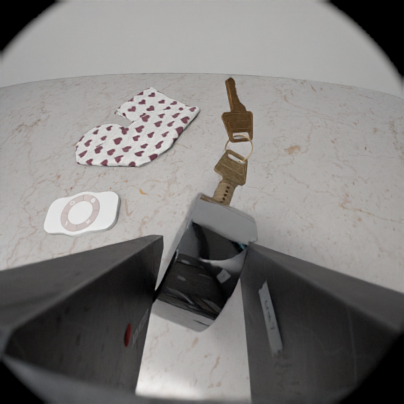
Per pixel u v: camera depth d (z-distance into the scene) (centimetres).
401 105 33.5
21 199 31.1
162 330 19.9
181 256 8.8
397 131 30.0
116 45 42.5
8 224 28.8
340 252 21.7
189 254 8.8
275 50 36.3
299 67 37.6
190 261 8.8
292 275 5.0
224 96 38.5
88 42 42.9
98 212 27.0
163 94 40.3
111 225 26.0
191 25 36.2
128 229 26.2
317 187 26.3
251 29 34.4
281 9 30.2
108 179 30.9
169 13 35.1
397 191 24.6
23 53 47.3
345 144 29.5
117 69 47.6
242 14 32.6
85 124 39.1
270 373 5.5
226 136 32.8
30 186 32.3
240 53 38.5
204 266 8.8
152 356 18.8
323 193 25.7
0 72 53.7
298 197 25.8
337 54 33.4
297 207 25.1
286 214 24.8
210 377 17.4
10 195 31.9
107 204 27.5
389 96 35.0
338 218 23.8
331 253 21.8
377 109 33.1
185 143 33.0
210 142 32.5
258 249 8.5
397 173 25.9
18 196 31.5
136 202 28.2
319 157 28.7
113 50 43.7
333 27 29.8
